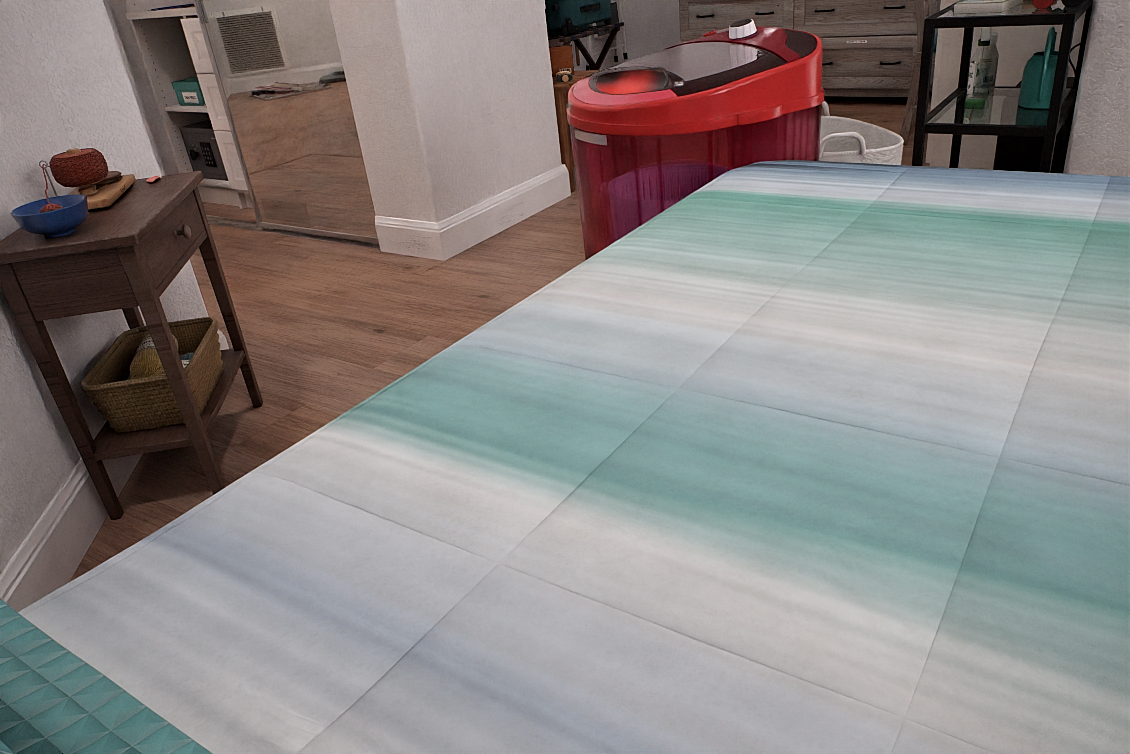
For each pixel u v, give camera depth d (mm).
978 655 500
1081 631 508
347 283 3015
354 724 500
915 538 595
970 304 917
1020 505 615
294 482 741
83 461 1763
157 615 602
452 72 2995
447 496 698
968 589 547
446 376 892
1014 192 1229
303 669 544
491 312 2648
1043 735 449
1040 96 2396
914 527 606
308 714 509
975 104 2500
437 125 2983
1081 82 2308
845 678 495
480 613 573
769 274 1049
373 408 849
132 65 3964
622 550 616
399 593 599
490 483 709
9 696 335
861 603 546
